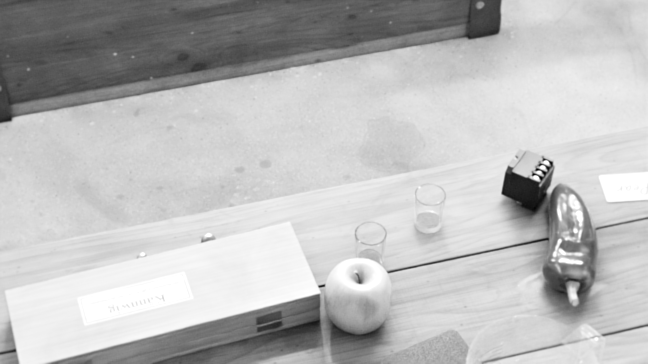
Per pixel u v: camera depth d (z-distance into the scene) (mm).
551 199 1605
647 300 1529
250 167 2808
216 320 1451
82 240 1592
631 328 1503
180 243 1589
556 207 1579
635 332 1497
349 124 2899
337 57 3042
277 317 1480
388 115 2919
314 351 1479
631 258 1573
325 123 2901
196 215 1621
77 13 2765
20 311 1458
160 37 2866
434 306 1523
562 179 1663
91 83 2903
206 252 1517
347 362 1468
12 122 2903
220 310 1459
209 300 1468
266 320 1477
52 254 1577
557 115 2919
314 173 2796
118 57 2873
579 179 1663
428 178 1664
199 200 2742
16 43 2777
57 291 1477
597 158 1689
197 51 2920
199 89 2978
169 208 2726
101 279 1489
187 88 2980
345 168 2806
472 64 3037
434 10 3019
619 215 1621
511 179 1608
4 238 2670
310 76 3008
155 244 1588
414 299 1530
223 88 2980
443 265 1566
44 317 1452
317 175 2792
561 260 1512
